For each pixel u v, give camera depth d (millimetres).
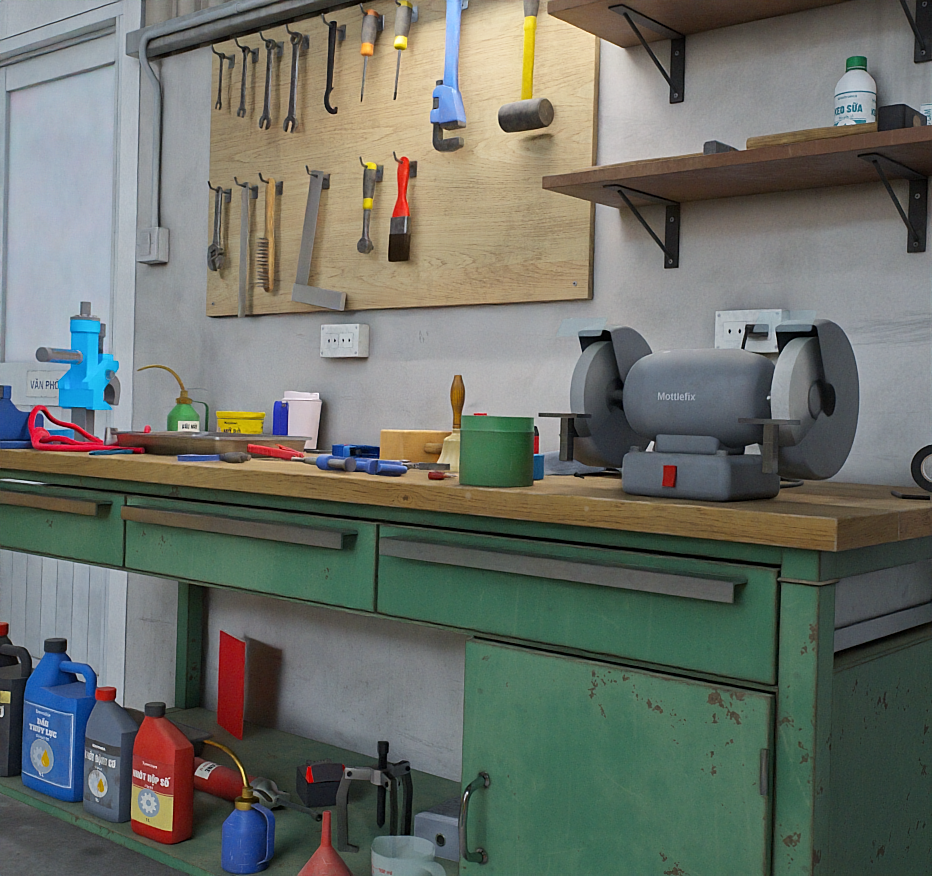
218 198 2942
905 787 1626
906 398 1906
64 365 3577
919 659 1656
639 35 2073
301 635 2811
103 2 3358
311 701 2785
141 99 3245
